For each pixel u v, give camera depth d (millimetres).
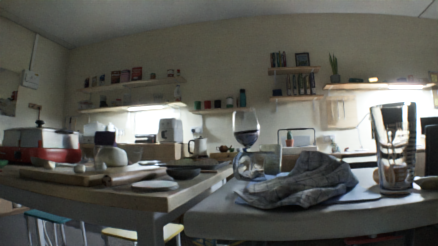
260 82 2834
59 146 871
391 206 282
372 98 2523
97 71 3376
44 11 2367
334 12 2710
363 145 2498
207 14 2894
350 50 2632
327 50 2695
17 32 2497
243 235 318
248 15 2922
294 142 2552
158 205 349
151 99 3117
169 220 486
